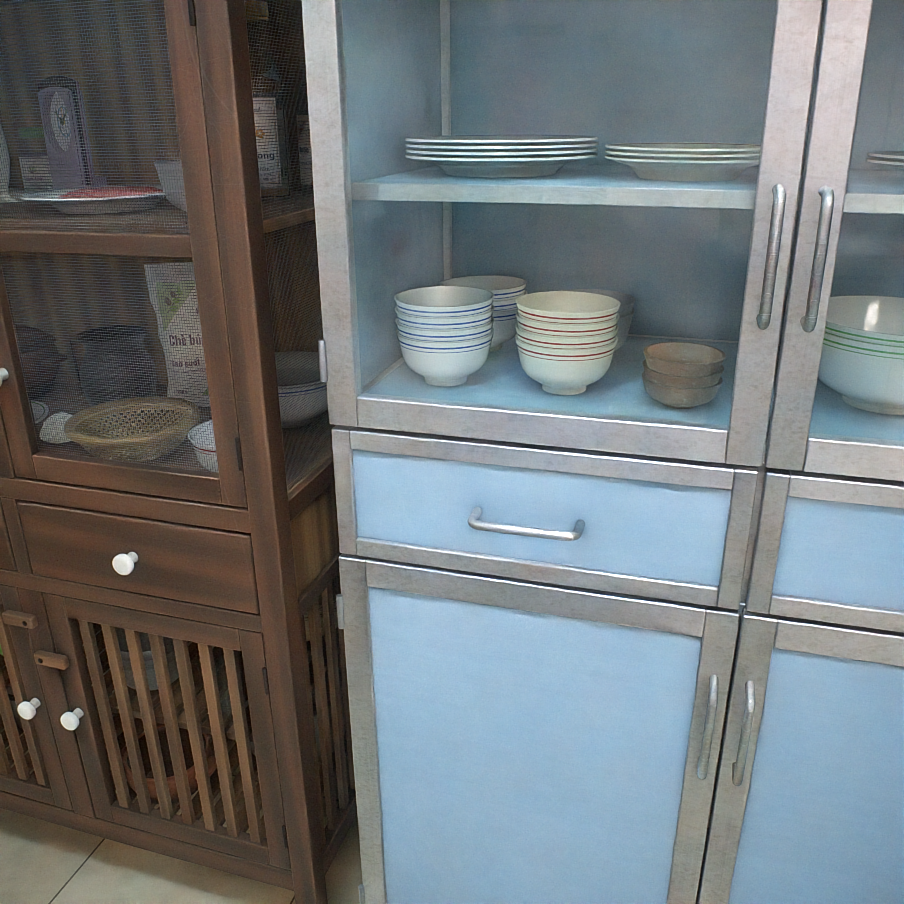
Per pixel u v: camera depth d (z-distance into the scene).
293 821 1.186
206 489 1.014
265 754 1.157
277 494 0.994
